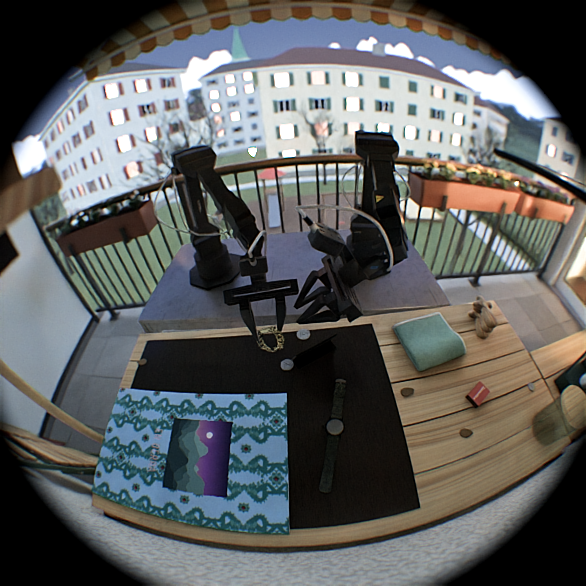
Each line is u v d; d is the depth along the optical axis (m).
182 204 1.254
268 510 0.300
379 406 0.427
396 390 0.447
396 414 0.409
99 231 1.097
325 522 0.280
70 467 0.408
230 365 0.525
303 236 0.993
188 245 1.041
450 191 1.060
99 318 1.882
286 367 0.510
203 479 0.339
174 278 0.858
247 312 0.467
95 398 1.252
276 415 0.433
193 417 0.433
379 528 0.260
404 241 0.363
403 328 0.538
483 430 0.344
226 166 1.137
